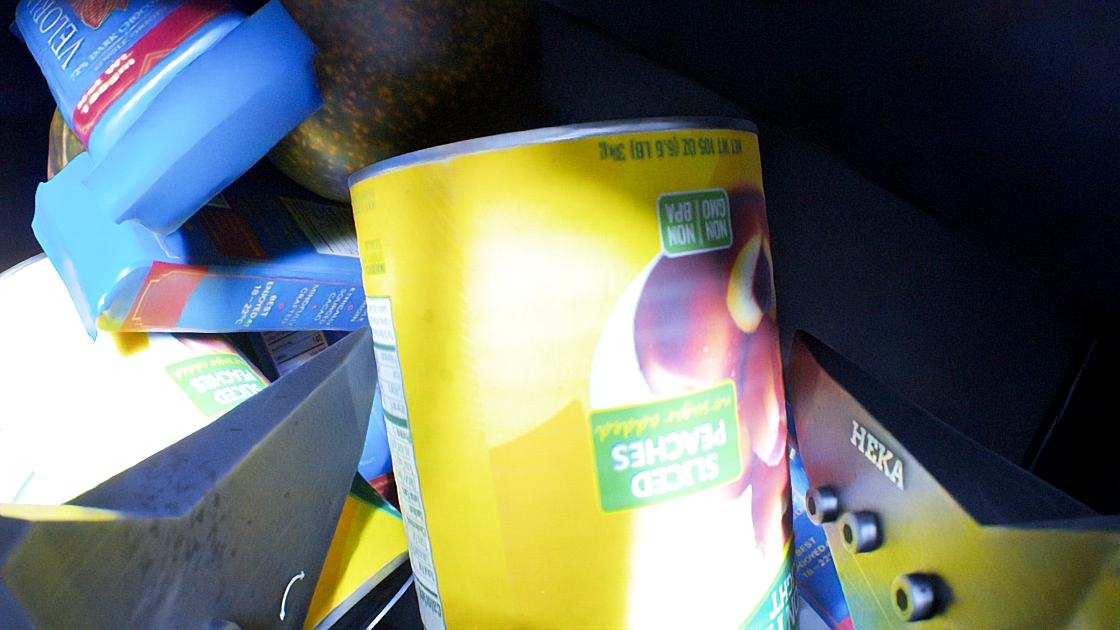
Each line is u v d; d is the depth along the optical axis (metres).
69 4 0.129
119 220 0.097
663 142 0.103
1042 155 0.116
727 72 0.195
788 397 0.232
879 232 0.226
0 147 0.189
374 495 0.154
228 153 0.106
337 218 0.185
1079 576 0.055
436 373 0.109
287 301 0.158
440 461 0.112
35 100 0.194
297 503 0.099
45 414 0.125
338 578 0.126
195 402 0.138
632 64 0.225
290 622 0.098
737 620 0.112
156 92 0.096
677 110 0.226
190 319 0.140
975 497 0.075
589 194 0.100
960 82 0.107
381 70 0.134
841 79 0.146
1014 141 0.119
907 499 0.085
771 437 0.118
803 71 0.156
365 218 0.117
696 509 0.107
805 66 0.151
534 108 0.228
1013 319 0.226
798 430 0.120
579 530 0.104
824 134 0.204
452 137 0.150
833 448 0.106
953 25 0.088
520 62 0.154
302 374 0.107
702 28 0.162
